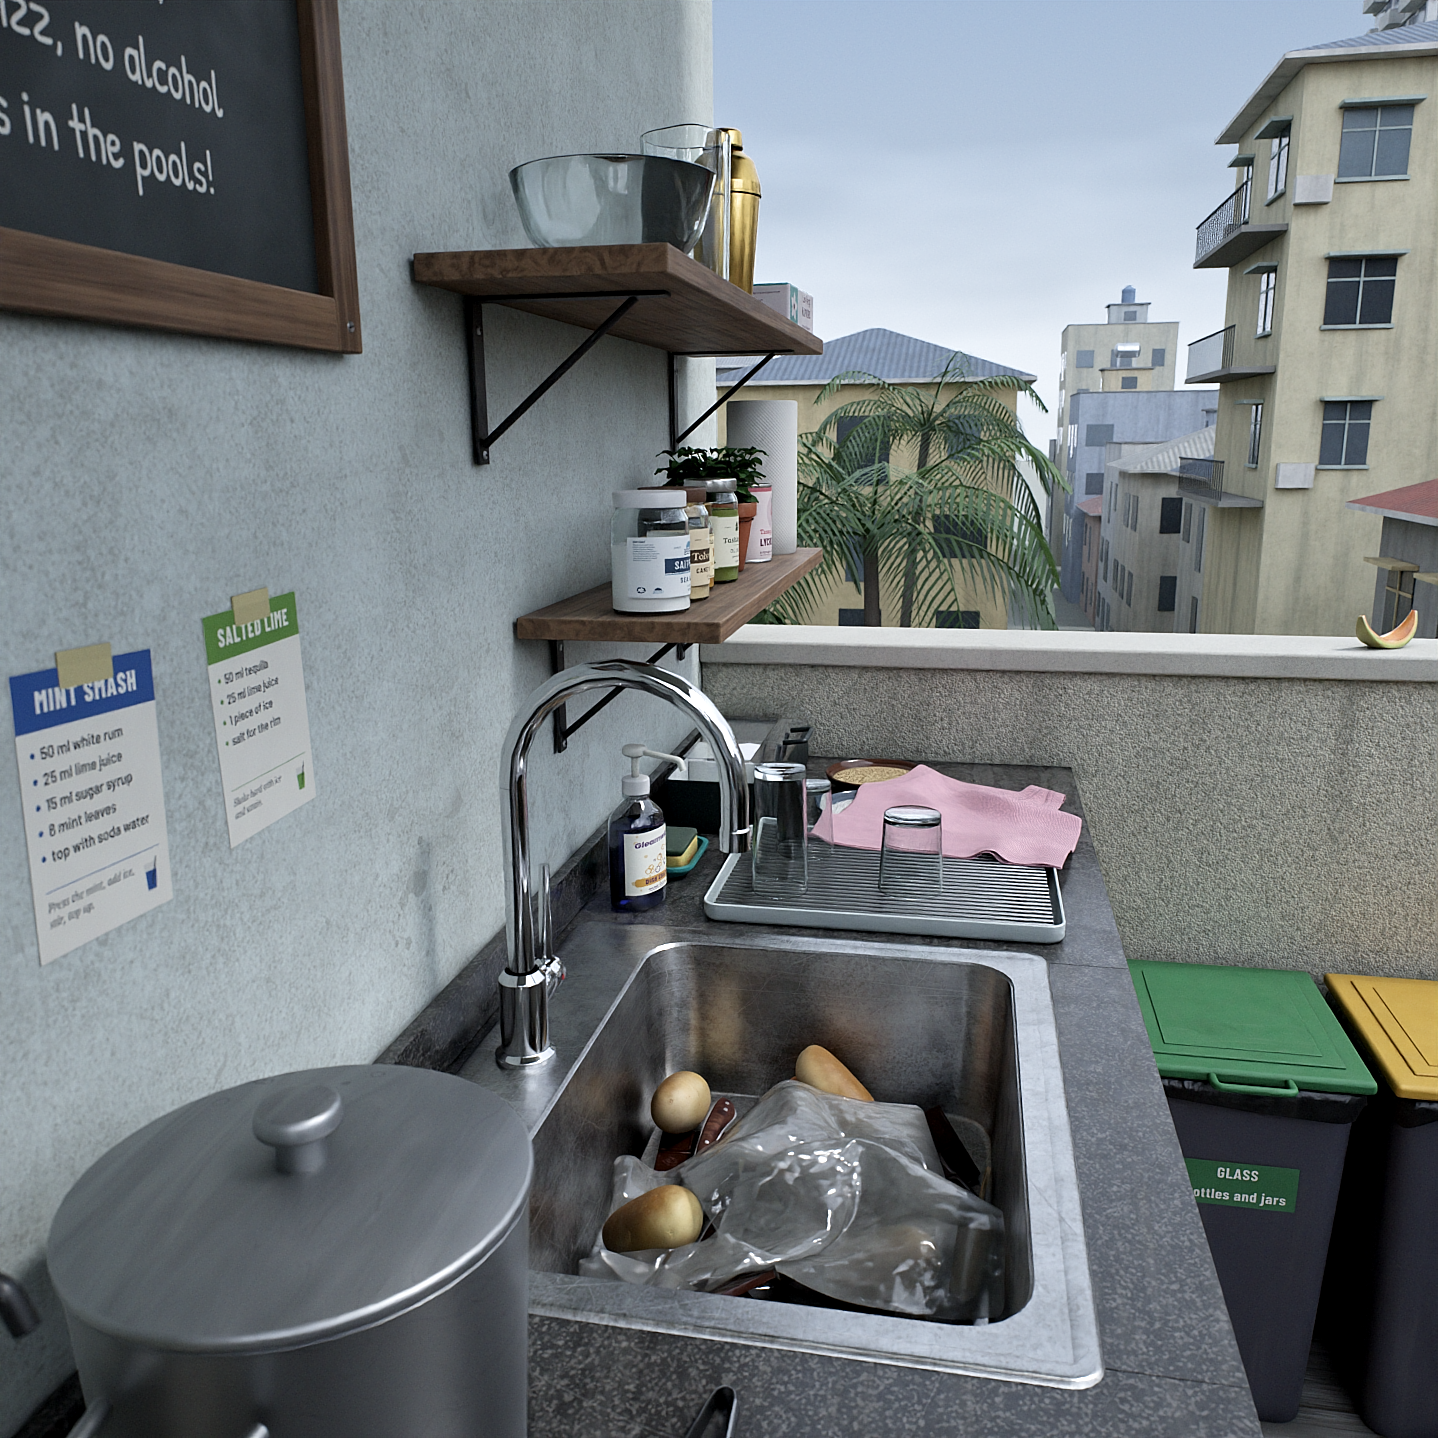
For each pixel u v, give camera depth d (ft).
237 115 2.443
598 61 4.724
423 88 3.271
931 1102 4.265
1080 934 4.408
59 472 2.021
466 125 3.549
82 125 2.025
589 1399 2.294
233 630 2.510
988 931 4.344
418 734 3.386
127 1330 1.565
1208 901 6.669
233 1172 1.842
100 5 2.056
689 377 6.407
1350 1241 6.157
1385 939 6.526
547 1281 2.605
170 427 2.295
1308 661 6.230
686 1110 3.976
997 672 6.622
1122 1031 3.689
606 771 5.182
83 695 2.091
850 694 6.812
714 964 4.348
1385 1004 6.092
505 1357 1.844
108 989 2.184
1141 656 6.389
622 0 5.001
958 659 6.583
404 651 3.283
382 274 3.085
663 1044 4.351
